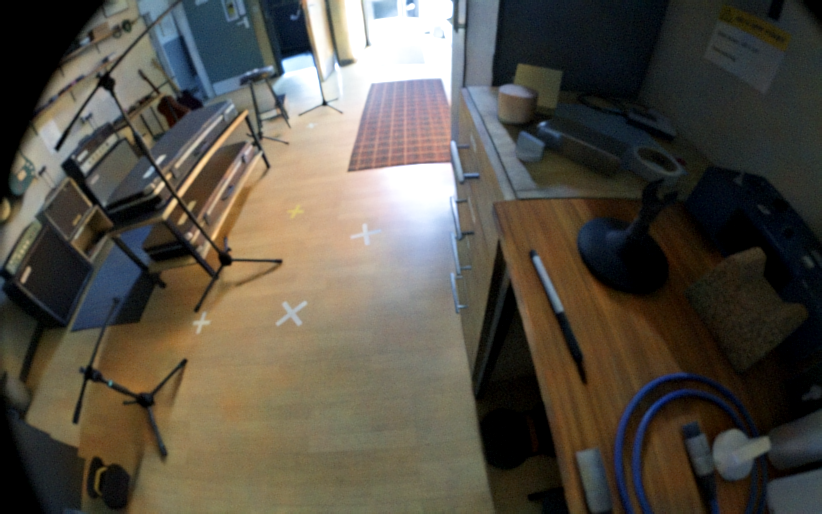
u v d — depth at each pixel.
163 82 2.338
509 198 0.407
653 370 0.263
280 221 1.689
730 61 0.398
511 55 0.621
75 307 1.299
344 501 0.909
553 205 0.396
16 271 0.743
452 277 1.052
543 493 0.921
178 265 1.280
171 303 1.341
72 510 0.562
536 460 1.002
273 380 1.142
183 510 0.808
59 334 1.167
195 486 0.870
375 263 1.501
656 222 0.388
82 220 1.376
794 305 0.214
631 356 0.272
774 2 0.215
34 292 0.896
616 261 0.319
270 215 1.725
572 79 0.679
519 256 0.340
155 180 0.971
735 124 0.451
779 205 0.298
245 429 1.021
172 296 1.368
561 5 0.512
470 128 0.595
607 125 0.566
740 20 0.321
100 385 1.034
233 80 3.370
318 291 1.398
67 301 1.203
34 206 1.004
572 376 0.261
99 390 1.018
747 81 0.379
